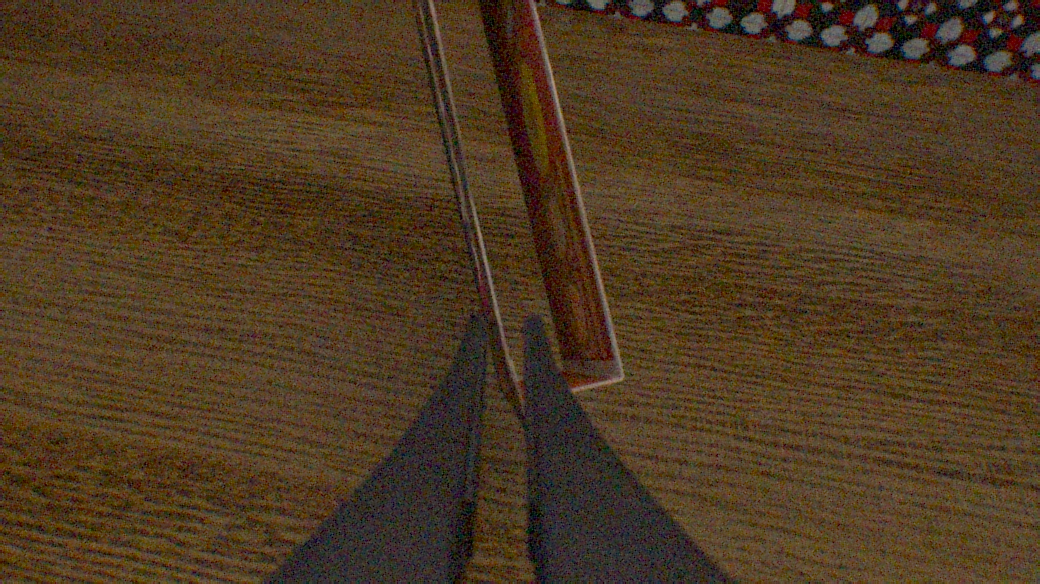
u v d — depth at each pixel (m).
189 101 0.539
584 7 0.692
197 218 0.450
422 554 0.098
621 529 0.103
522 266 0.441
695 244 0.468
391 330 0.398
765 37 0.679
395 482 0.113
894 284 0.455
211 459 0.335
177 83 0.555
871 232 0.490
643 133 0.554
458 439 0.125
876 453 0.365
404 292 0.419
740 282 0.446
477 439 0.127
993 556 0.330
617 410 0.372
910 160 0.556
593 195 0.496
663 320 0.418
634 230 0.473
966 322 0.436
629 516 0.106
